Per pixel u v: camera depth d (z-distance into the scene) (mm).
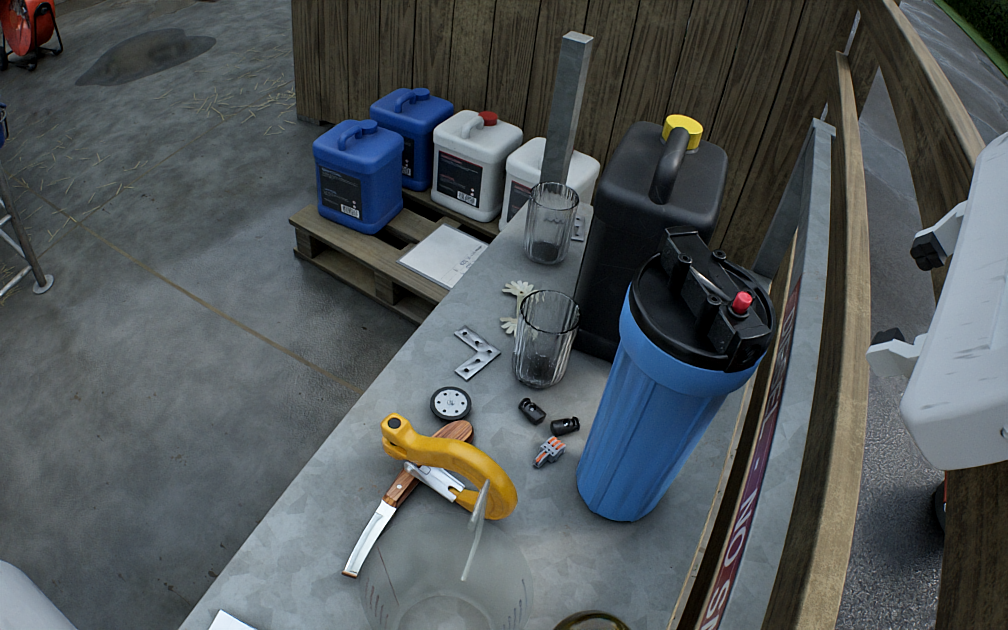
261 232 1998
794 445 367
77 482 1254
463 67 2036
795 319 454
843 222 769
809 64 1499
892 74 676
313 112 2477
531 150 1744
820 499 454
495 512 560
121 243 1891
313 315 1763
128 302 1706
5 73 3049
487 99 2080
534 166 1684
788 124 1649
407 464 593
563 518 602
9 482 1191
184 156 2297
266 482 1371
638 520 607
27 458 1258
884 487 1518
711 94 1711
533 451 655
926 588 1277
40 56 3220
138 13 3733
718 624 283
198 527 1254
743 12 1498
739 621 281
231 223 2017
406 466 597
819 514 440
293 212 2088
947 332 199
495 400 698
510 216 1821
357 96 2319
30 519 1141
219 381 1555
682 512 617
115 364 1535
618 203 603
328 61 2264
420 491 607
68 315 1631
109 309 1674
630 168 632
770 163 1757
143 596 1098
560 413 694
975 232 222
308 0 2105
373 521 568
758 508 333
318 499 584
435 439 559
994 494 203
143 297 1729
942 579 215
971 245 219
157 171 2211
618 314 702
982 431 162
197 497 1308
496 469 528
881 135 3338
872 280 2206
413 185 1974
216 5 3760
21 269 1740
